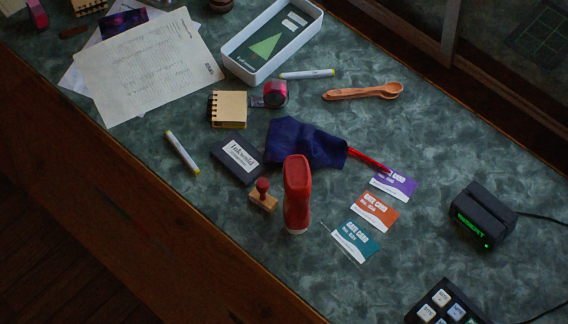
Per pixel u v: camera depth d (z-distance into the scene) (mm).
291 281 1850
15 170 2901
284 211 1874
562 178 1972
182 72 2139
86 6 2224
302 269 1864
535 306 1811
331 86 2113
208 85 2119
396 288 1838
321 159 1969
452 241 1893
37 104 2630
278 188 1968
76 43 2193
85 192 2954
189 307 2735
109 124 2063
